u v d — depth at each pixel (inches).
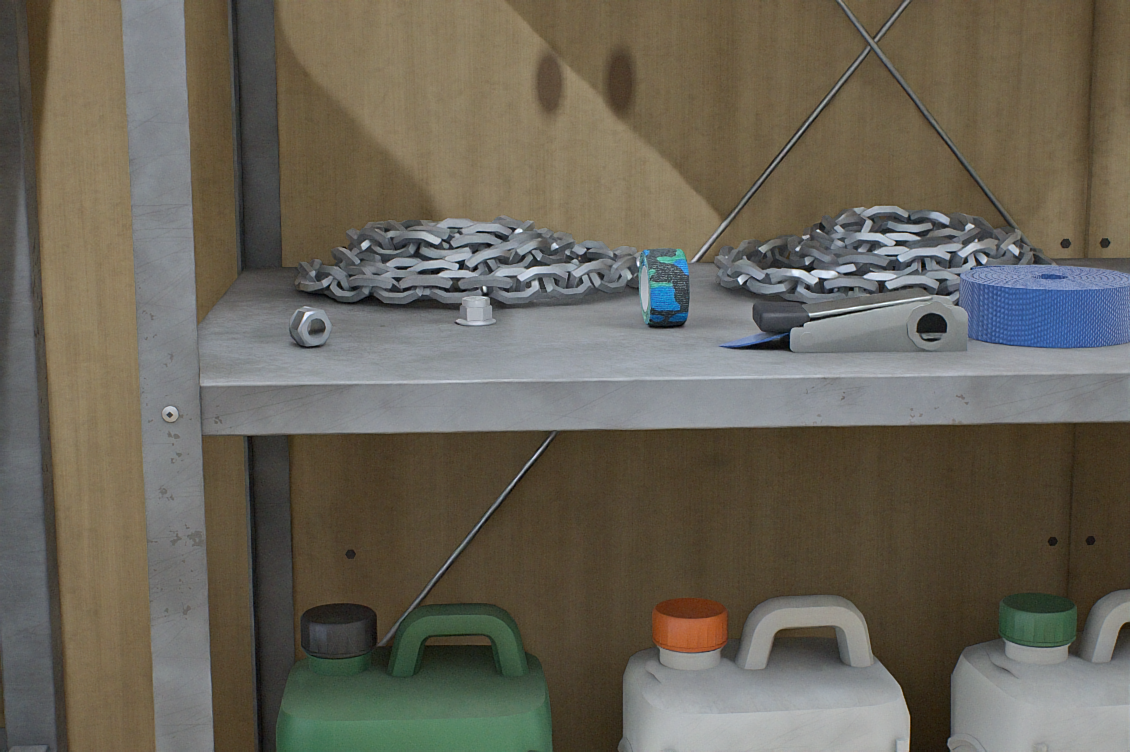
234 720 64.06
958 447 63.61
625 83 60.84
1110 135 61.95
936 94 61.41
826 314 45.50
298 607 63.45
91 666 63.46
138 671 63.57
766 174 61.24
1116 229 62.53
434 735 49.12
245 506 62.73
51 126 60.16
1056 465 63.90
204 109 60.31
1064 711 49.75
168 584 42.74
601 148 61.18
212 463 62.41
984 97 61.51
